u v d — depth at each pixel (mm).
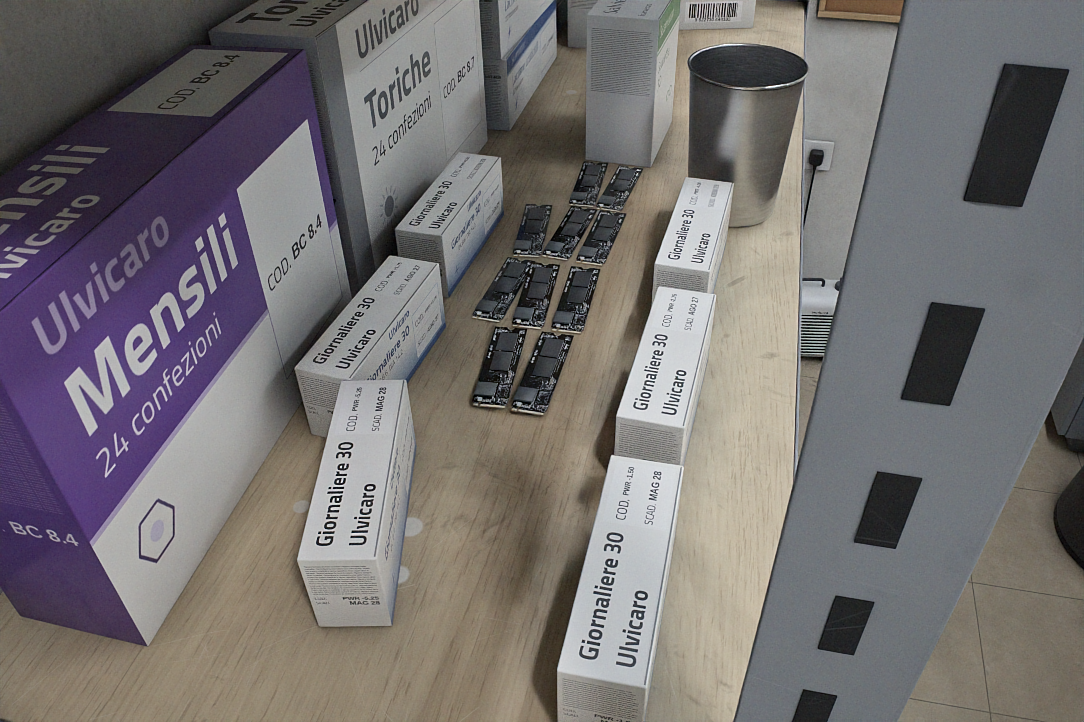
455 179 656
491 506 477
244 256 457
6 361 305
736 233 686
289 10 546
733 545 452
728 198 623
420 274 559
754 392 542
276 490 490
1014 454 149
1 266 324
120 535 383
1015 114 113
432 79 675
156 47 510
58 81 439
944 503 160
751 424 521
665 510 404
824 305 2447
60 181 376
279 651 411
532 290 629
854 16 2142
